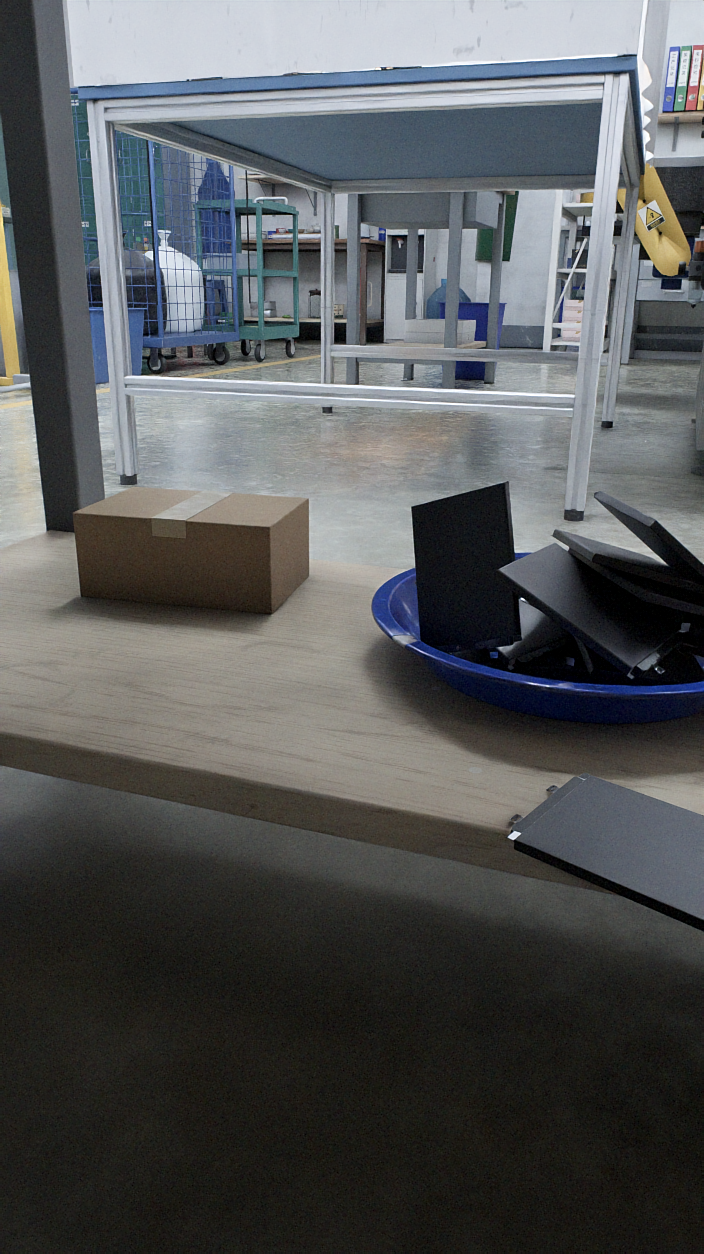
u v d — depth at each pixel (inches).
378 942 22.20
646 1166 16.58
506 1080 18.35
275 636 22.04
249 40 58.85
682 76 197.80
